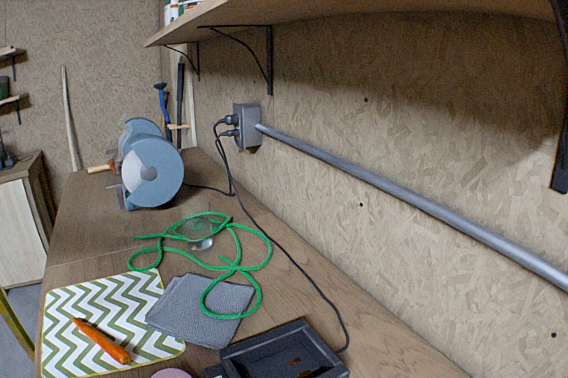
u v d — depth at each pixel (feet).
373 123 1.601
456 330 1.293
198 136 4.813
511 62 0.854
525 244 0.938
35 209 5.182
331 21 1.677
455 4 0.860
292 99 2.247
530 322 0.909
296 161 2.381
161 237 2.466
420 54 1.224
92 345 1.408
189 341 1.528
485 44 0.929
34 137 5.947
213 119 3.973
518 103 0.876
